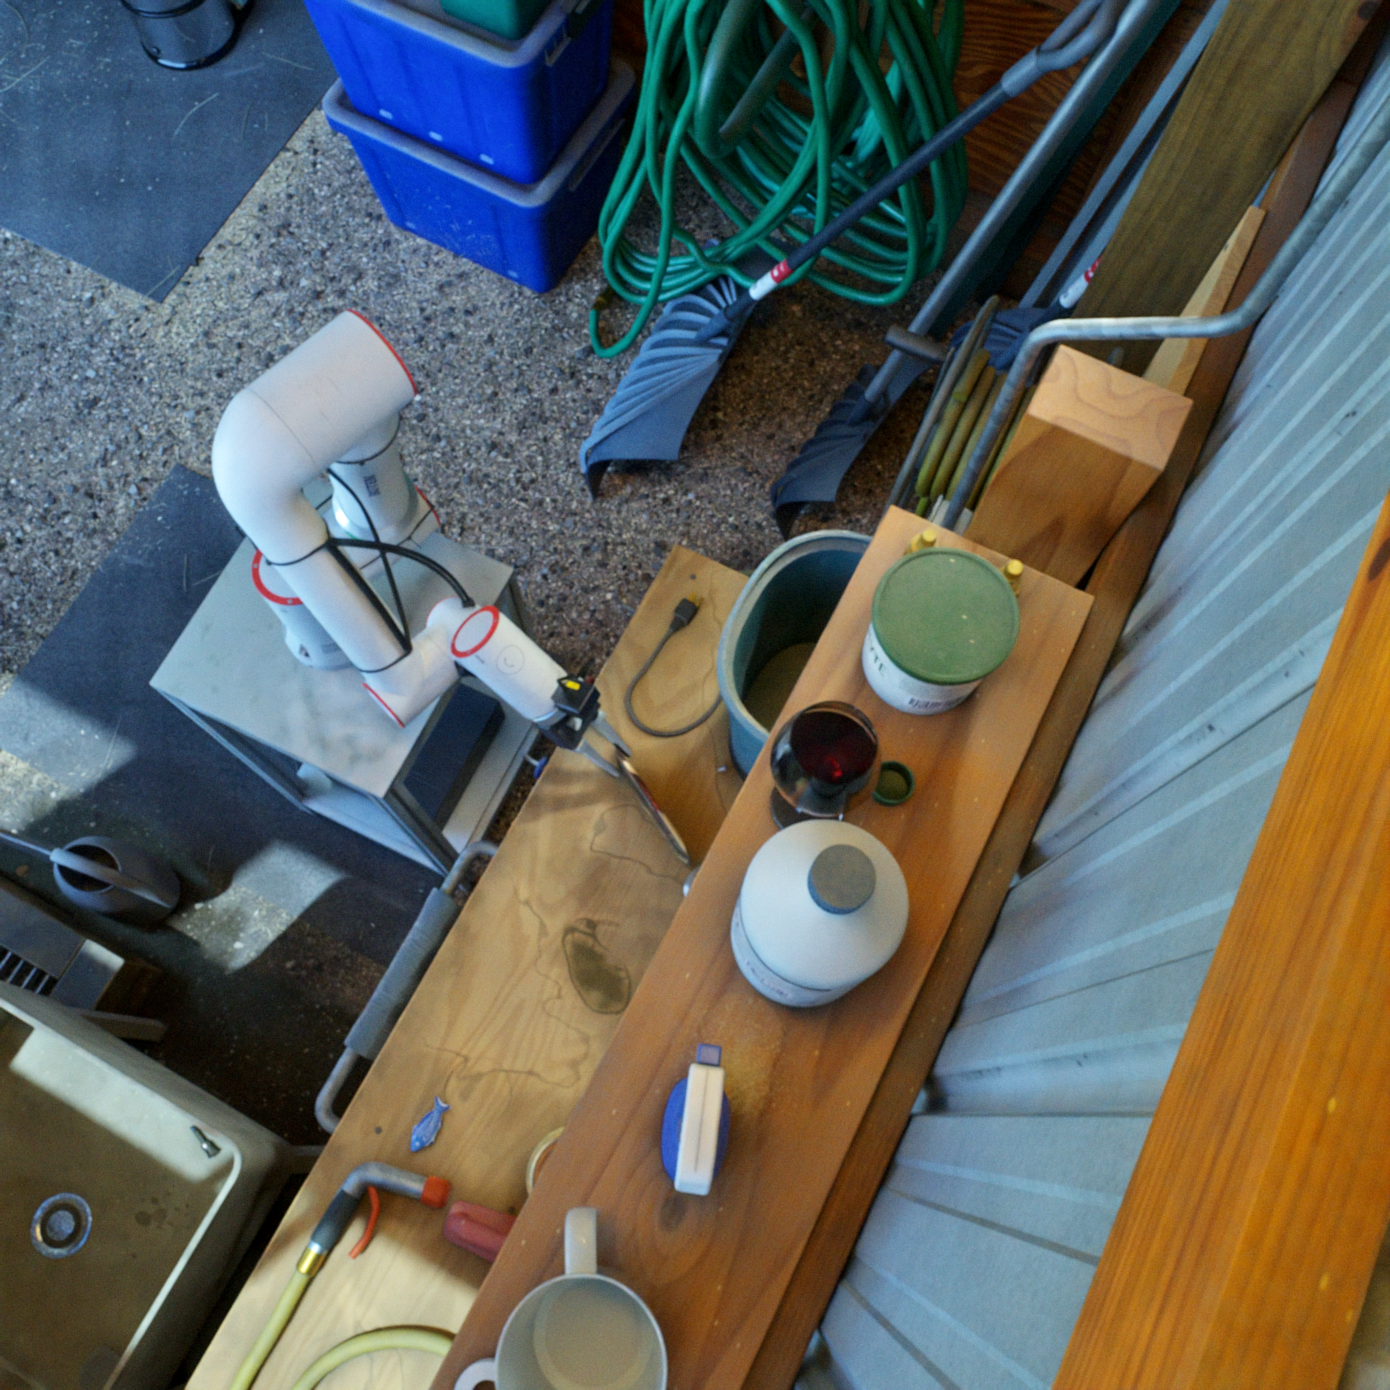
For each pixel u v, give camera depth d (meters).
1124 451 1.159
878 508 2.819
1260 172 1.498
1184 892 0.630
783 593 1.550
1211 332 1.024
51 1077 1.893
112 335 3.006
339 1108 2.392
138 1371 1.565
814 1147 1.023
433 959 1.771
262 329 3.005
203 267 3.072
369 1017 1.652
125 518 2.837
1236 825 0.603
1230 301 1.322
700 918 1.088
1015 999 0.903
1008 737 1.140
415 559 1.466
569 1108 1.574
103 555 2.806
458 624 1.560
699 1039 1.053
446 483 2.856
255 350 2.985
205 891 2.538
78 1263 1.804
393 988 1.666
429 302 3.024
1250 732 0.653
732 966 1.073
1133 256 1.706
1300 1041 0.340
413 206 2.952
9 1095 1.885
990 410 1.656
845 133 2.203
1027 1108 0.795
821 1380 0.974
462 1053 1.599
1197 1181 0.357
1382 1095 0.333
